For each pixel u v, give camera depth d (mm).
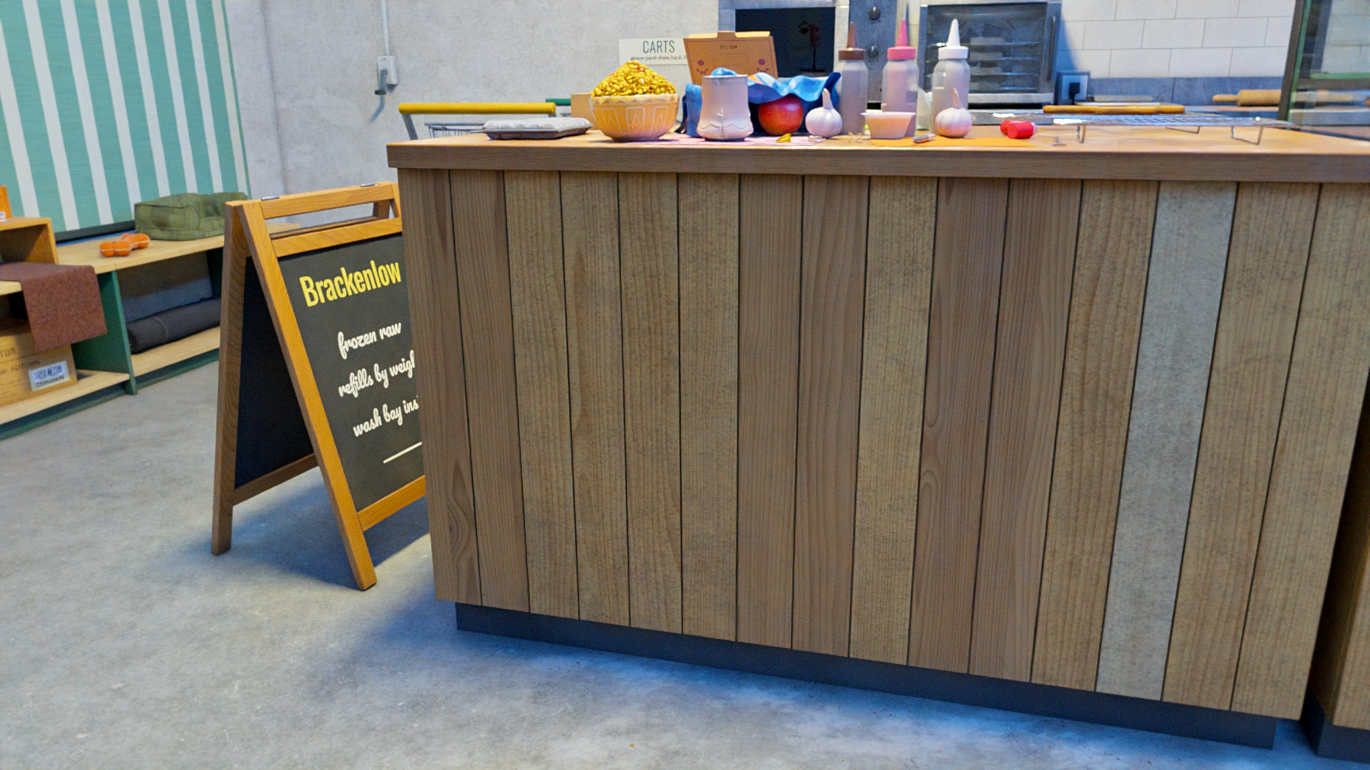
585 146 1430
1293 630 1379
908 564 1504
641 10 3960
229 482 2085
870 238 1383
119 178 3670
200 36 4016
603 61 4059
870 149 1326
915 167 1316
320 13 4332
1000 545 1457
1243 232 1256
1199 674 1432
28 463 2670
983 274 1356
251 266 1943
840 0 3192
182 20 3918
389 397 2115
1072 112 1769
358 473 2006
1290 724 1546
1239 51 3446
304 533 2237
